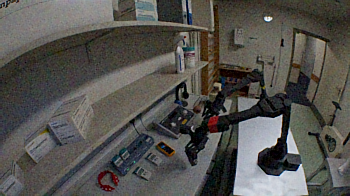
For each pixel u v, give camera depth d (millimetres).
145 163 680
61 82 386
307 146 1350
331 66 1250
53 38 154
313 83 2293
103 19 302
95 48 509
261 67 2675
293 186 362
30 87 242
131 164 633
